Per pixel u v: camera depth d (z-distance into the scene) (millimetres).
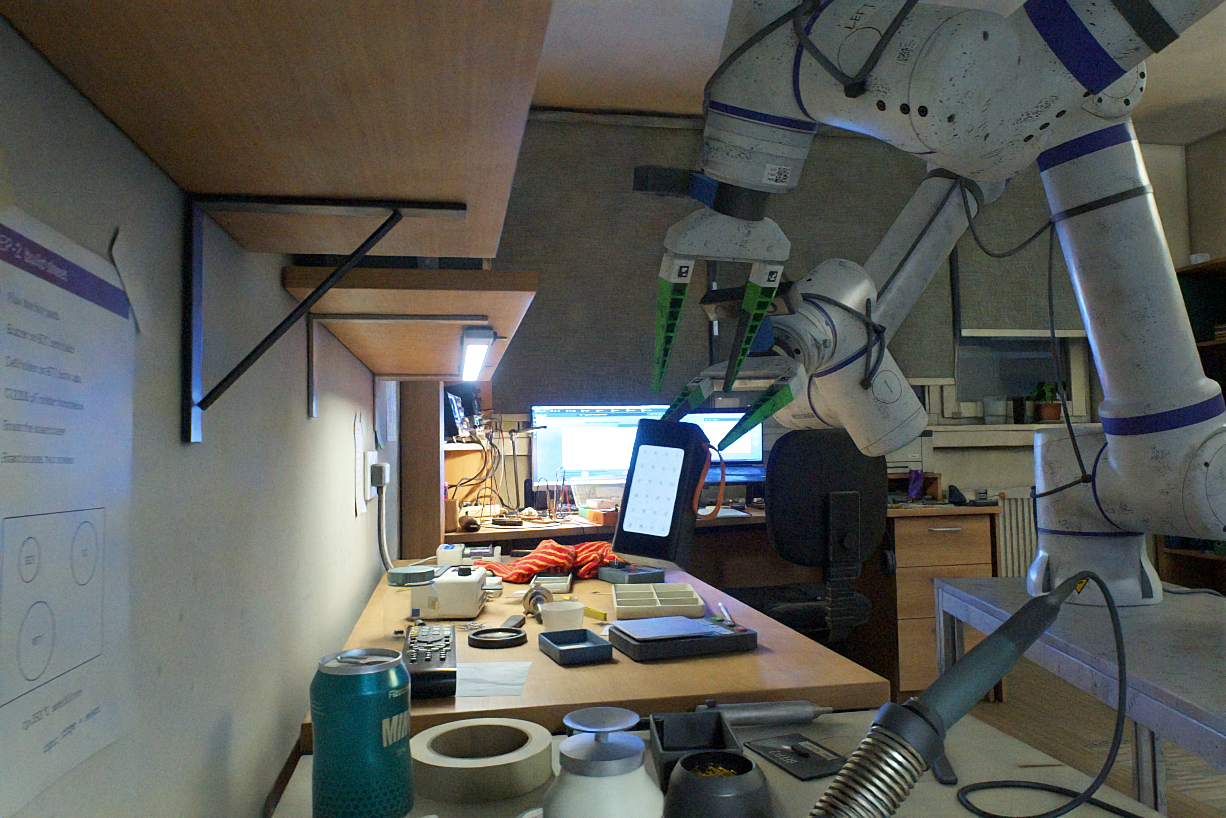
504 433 3667
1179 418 1208
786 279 1060
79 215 353
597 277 3801
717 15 3011
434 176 465
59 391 331
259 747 671
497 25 300
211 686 540
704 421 3458
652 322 3834
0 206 288
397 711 569
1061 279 4227
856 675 858
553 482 3314
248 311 645
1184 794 2377
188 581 494
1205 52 3367
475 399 3094
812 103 692
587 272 3794
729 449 3467
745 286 1013
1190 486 1189
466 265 836
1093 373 4411
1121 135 1208
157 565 443
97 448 367
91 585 360
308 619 901
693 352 3860
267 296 712
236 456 606
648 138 3886
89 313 359
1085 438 1388
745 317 868
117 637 387
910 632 3169
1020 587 1536
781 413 1281
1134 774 1613
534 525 2784
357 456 1361
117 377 389
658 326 824
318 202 502
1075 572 1380
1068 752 2709
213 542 546
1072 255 1271
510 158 439
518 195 3759
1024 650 493
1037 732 2899
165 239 459
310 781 659
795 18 634
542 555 1467
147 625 428
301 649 858
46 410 320
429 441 2486
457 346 1225
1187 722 867
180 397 482
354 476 1330
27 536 306
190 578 498
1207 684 917
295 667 825
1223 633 1152
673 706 797
